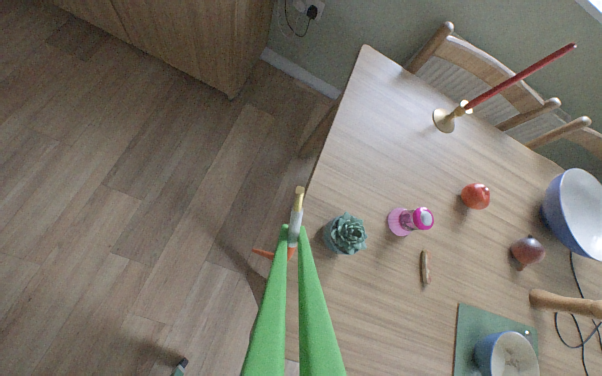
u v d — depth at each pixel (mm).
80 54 1121
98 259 963
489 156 741
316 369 78
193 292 1041
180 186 1125
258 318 90
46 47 1083
